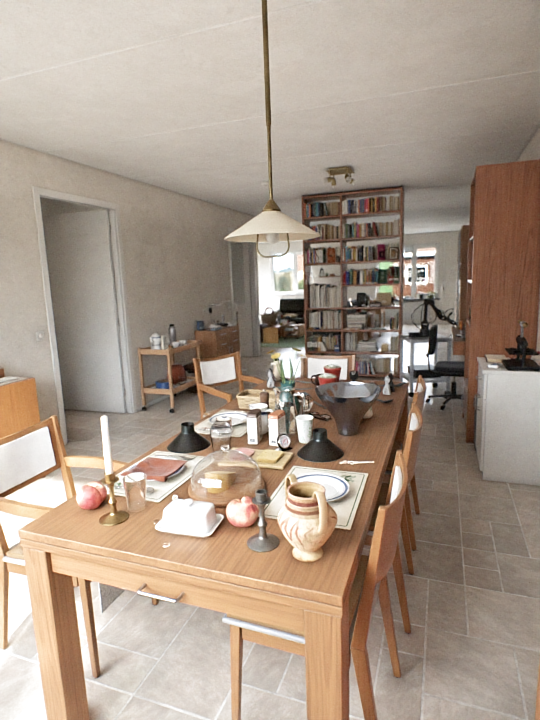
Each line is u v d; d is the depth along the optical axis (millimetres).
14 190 3758
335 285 14348
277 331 10479
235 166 4763
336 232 6664
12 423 3282
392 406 2509
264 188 5969
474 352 3865
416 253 13503
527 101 3213
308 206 6557
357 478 1620
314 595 1053
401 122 3567
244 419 2296
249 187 5870
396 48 2396
